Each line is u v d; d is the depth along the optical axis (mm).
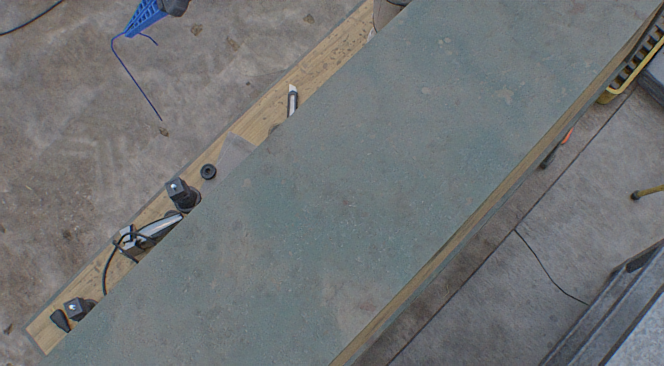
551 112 1039
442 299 2436
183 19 2821
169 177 2622
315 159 1059
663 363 1471
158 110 2706
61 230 2584
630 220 2478
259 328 978
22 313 2497
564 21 1092
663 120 2584
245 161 1072
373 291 977
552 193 2525
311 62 1753
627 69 2525
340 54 1755
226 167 1681
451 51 1096
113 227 2577
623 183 2520
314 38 2758
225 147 1698
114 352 990
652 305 1474
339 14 2785
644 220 2474
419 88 1080
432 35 1111
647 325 1498
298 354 958
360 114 1076
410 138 1052
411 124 1060
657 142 2559
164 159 2645
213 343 978
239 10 2817
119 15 2847
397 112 1070
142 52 2787
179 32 2804
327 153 1060
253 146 1693
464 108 1058
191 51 2774
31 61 2811
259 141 1699
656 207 2486
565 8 1100
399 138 1054
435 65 1091
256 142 1698
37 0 2901
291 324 974
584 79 1052
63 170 2655
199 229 1042
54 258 2554
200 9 2830
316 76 1741
